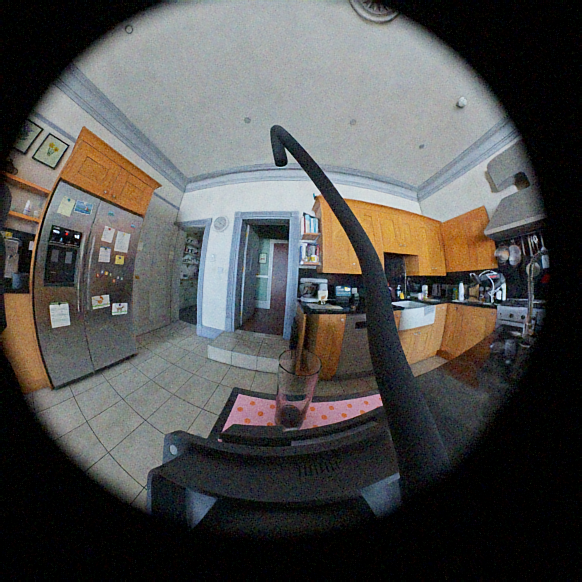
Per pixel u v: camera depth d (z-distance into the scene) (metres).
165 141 1.124
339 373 0.935
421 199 1.479
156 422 0.311
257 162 1.802
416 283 1.419
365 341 0.950
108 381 0.373
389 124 0.690
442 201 1.015
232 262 1.891
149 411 0.364
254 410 0.169
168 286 1.978
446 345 0.613
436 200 1.137
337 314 1.037
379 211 1.381
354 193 1.800
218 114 0.923
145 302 1.465
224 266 1.924
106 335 0.561
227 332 1.736
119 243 0.781
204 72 0.407
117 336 0.670
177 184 2.036
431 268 1.132
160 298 1.783
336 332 1.012
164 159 1.443
